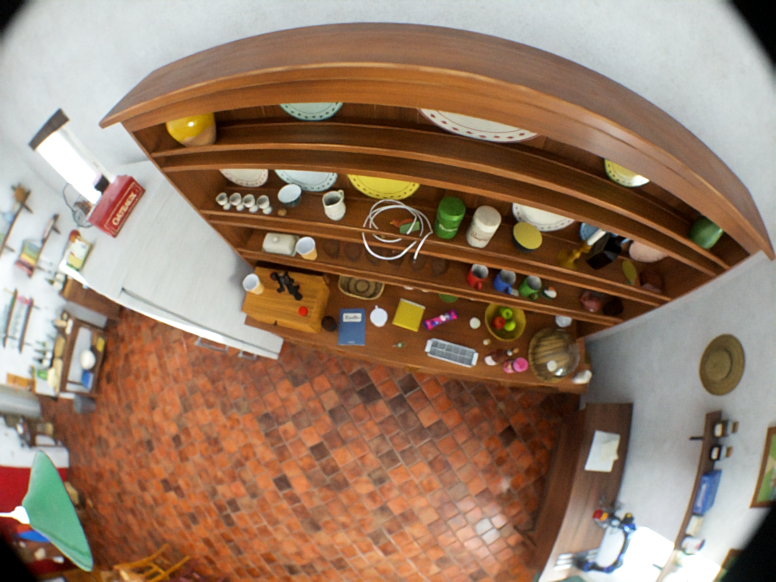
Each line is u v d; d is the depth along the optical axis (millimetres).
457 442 1965
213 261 1257
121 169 907
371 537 1645
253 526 1666
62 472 1417
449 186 564
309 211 948
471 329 1441
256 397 2170
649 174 325
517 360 1214
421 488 1824
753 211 205
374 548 1596
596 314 1000
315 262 1159
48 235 1378
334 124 652
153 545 1373
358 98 398
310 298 1329
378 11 380
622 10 178
